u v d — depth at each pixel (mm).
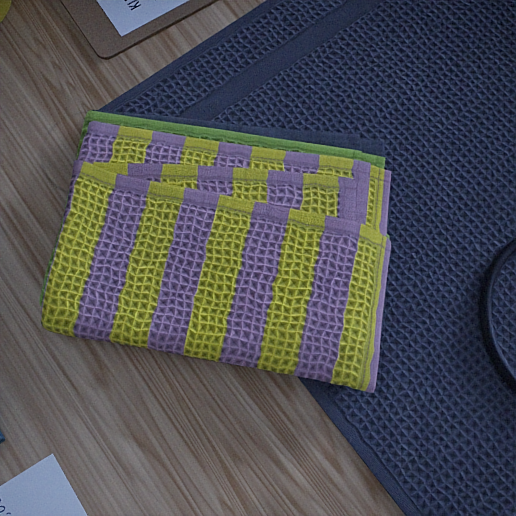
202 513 362
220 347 359
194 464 369
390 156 414
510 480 365
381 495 365
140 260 370
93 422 375
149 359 384
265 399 378
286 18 440
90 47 436
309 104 423
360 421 373
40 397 378
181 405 377
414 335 385
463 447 369
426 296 391
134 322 360
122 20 438
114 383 380
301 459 370
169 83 427
